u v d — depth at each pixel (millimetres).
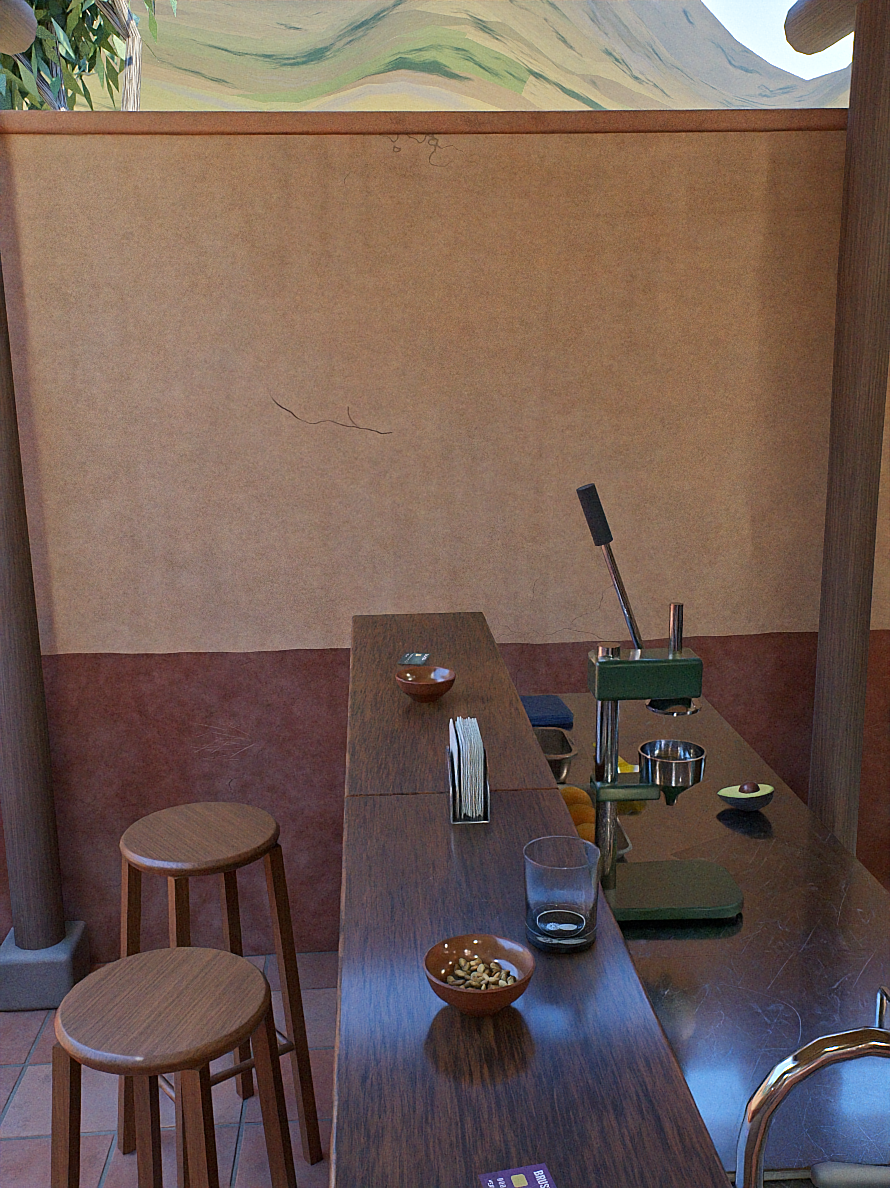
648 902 1738
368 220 3053
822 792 3281
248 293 3073
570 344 3154
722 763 2364
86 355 3081
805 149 3085
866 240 2945
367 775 1771
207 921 3445
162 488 3167
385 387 3147
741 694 3399
